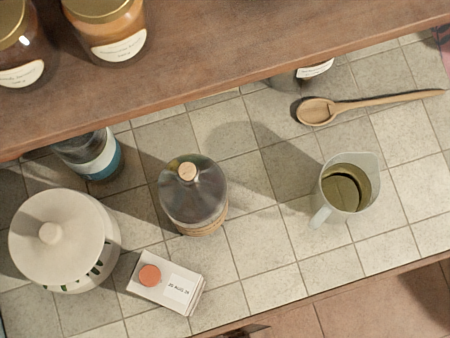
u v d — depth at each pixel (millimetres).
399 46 1156
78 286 940
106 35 619
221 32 707
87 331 1046
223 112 1127
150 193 1095
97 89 692
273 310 1055
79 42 653
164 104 700
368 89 1138
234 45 704
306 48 704
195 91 694
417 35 1161
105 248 943
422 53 1154
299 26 709
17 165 1104
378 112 1129
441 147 1117
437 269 1948
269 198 1095
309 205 1093
